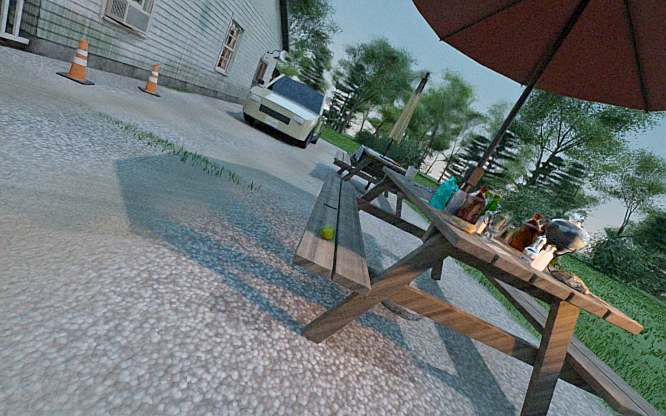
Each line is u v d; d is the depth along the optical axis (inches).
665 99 71.29
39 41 131.42
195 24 227.60
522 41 83.07
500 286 71.22
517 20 77.70
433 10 83.43
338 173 230.49
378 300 45.10
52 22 132.76
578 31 72.20
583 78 81.80
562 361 46.71
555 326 45.02
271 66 435.74
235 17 276.74
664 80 67.71
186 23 216.82
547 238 43.93
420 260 42.96
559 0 67.99
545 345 46.43
